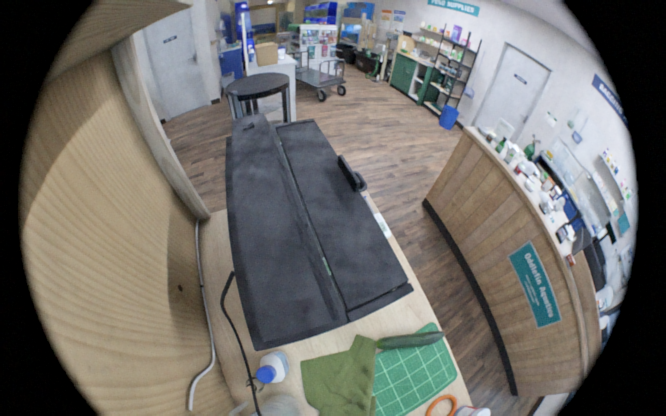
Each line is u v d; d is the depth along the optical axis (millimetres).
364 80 3793
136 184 243
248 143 300
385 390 304
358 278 227
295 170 327
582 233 430
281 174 272
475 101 2383
